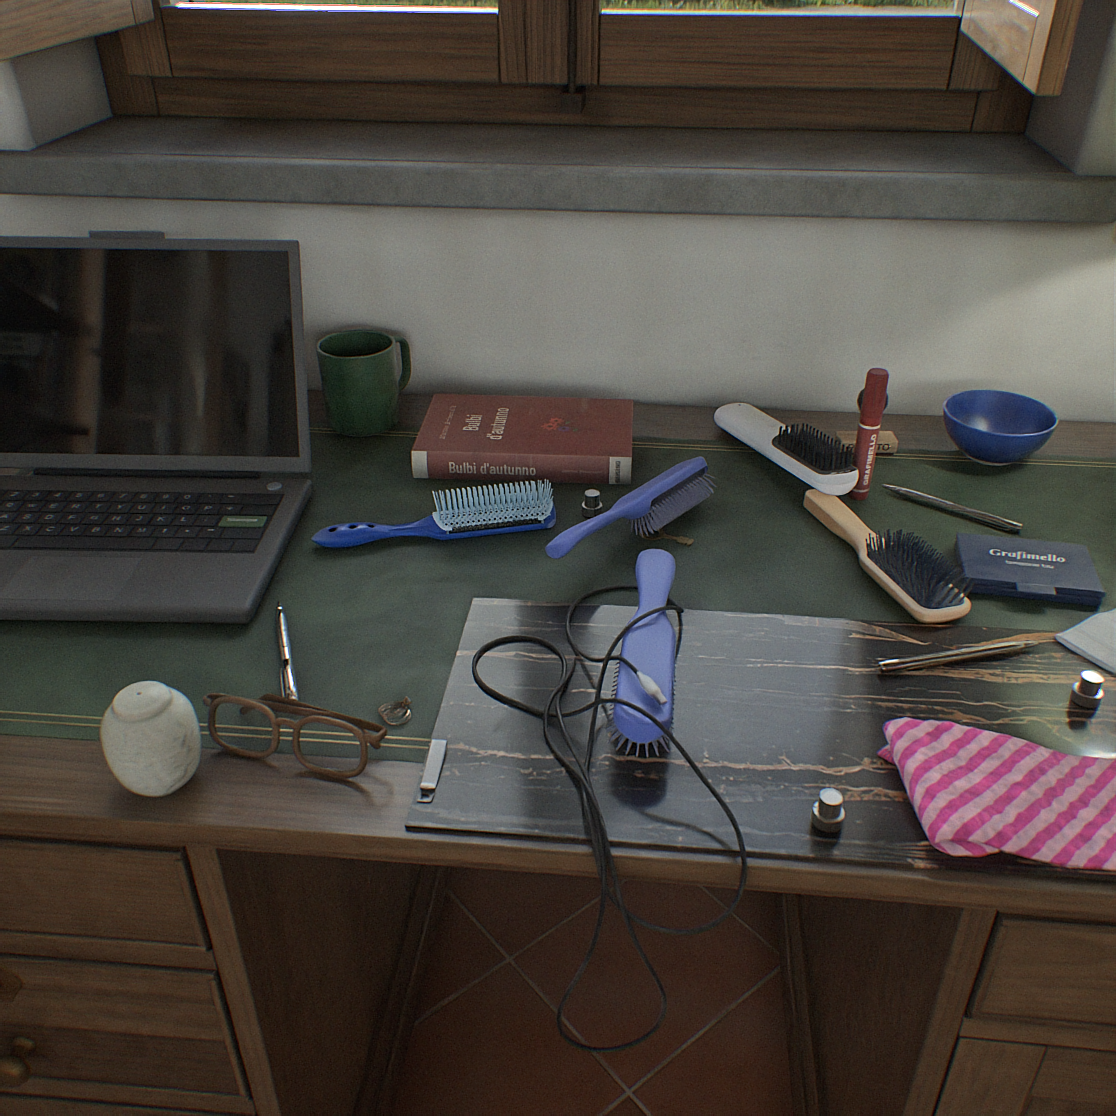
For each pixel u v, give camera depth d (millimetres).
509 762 727
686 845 665
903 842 668
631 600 895
